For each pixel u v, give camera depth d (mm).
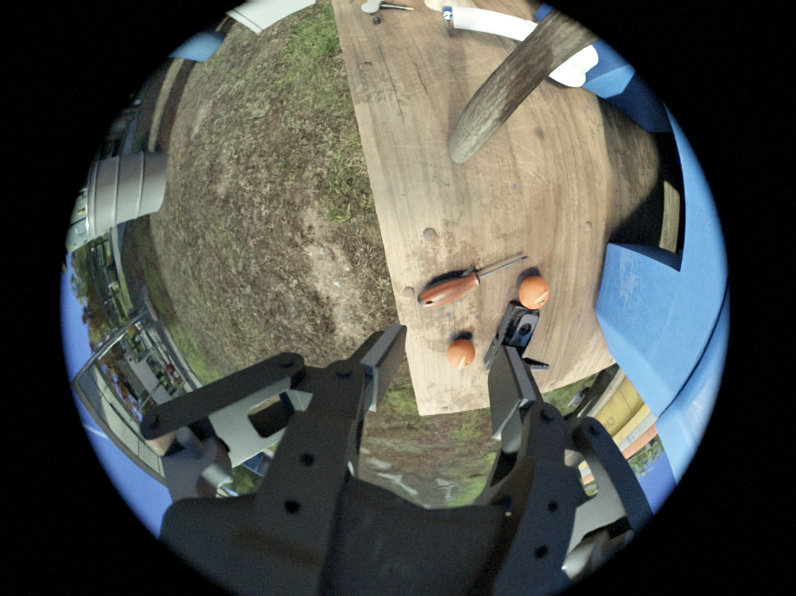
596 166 116
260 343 1145
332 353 1076
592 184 132
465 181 170
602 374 406
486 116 65
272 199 704
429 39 71
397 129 149
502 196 171
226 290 960
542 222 175
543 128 117
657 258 68
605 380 361
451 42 70
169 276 982
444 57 88
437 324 253
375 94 127
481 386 306
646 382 86
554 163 136
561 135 113
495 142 142
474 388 309
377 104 134
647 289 86
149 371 1273
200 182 620
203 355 1417
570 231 171
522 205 171
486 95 51
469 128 89
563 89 68
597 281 192
